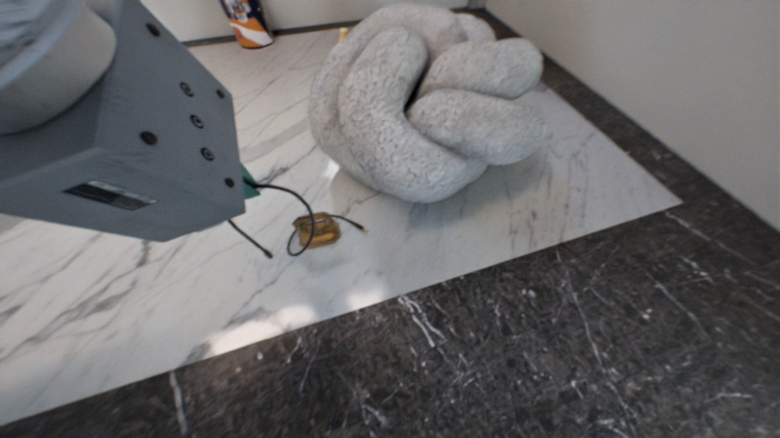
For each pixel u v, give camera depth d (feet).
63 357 0.947
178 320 1.020
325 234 1.206
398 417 0.859
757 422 0.858
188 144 0.417
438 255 1.184
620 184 1.431
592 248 1.213
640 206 1.348
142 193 0.363
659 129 1.631
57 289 1.086
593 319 1.036
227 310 1.043
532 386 0.910
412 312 1.047
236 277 1.120
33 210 0.328
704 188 1.423
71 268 1.138
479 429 0.843
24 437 0.825
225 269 1.140
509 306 1.062
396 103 0.943
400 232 1.251
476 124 0.939
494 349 0.974
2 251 1.181
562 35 2.082
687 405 0.882
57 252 1.180
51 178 0.293
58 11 0.265
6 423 0.844
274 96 1.880
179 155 0.389
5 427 0.838
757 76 1.216
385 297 1.076
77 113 0.304
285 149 1.570
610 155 1.559
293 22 2.505
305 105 1.821
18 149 0.296
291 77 2.026
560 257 1.187
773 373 0.936
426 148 0.924
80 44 0.298
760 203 1.310
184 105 0.442
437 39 1.135
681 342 0.992
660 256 1.193
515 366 0.943
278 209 1.322
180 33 2.314
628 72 1.711
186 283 1.104
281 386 0.905
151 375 0.917
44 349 0.961
